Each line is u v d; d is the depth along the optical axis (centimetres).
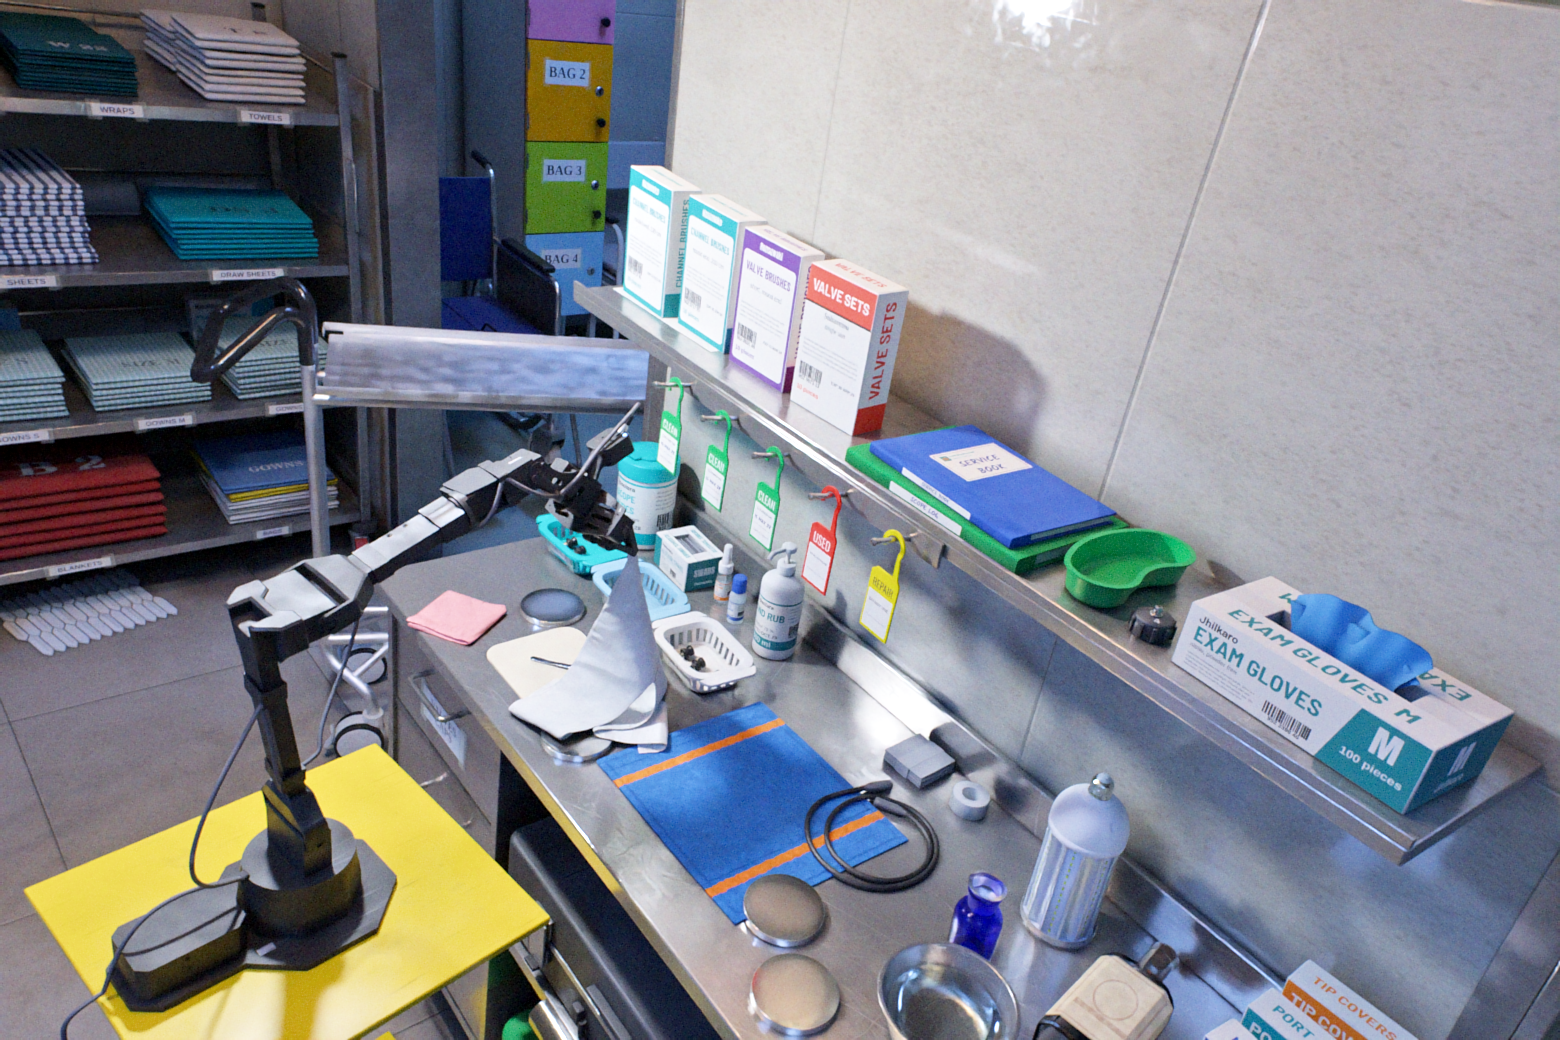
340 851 151.1
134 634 310.4
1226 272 128.1
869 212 167.6
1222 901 145.4
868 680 186.7
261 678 132.3
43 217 269.7
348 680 275.4
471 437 431.6
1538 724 114.4
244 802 167.3
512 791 180.9
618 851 151.0
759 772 167.3
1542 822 116.1
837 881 152.2
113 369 295.4
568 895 170.8
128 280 278.2
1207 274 129.7
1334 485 123.8
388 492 343.4
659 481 208.1
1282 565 129.9
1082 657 153.8
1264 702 112.3
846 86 166.3
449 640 183.6
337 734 276.2
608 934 166.0
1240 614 115.5
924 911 150.2
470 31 426.3
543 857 176.2
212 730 284.2
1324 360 122.0
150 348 308.7
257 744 282.0
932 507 137.7
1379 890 129.8
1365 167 115.7
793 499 194.9
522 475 146.3
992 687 167.7
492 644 184.2
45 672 294.2
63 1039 138.3
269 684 133.4
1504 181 107.6
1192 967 149.1
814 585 150.0
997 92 146.5
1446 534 116.7
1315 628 113.4
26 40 260.2
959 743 173.2
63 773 267.5
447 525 140.9
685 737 171.4
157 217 294.0
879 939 145.2
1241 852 141.8
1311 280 121.4
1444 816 105.2
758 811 160.5
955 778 173.0
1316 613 113.3
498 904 157.7
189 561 340.7
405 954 149.4
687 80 194.1
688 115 195.8
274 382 312.9
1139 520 142.7
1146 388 138.2
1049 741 161.5
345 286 333.8
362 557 137.8
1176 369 134.8
